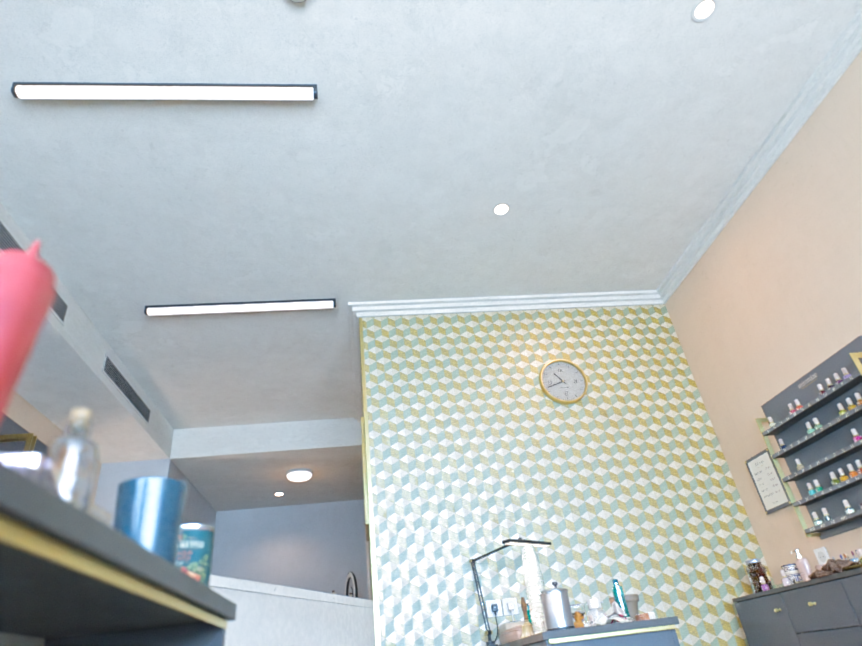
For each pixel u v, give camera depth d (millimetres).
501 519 3374
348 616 1923
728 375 3633
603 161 3131
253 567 6702
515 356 3979
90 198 2967
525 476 3525
